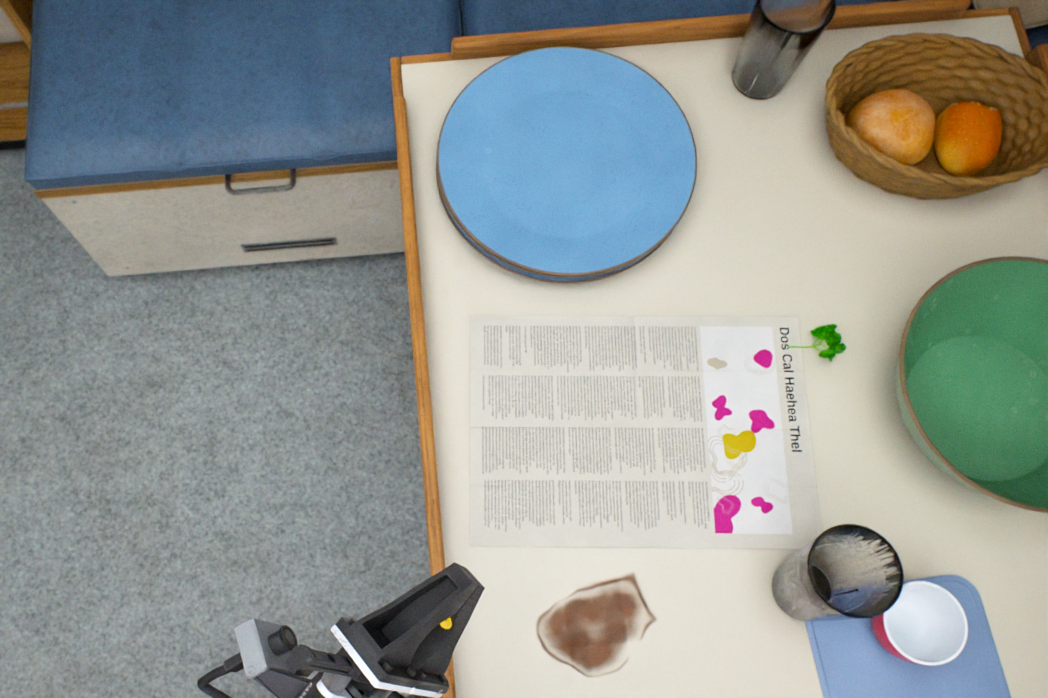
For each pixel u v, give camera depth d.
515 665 0.826
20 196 1.808
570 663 0.826
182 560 1.598
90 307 1.737
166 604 1.577
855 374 0.899
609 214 0.922
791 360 0.903
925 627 0.819
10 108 1.761
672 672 0.822
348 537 1.604
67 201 1.416
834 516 0.860
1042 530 0.853
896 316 0.916
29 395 1.689
